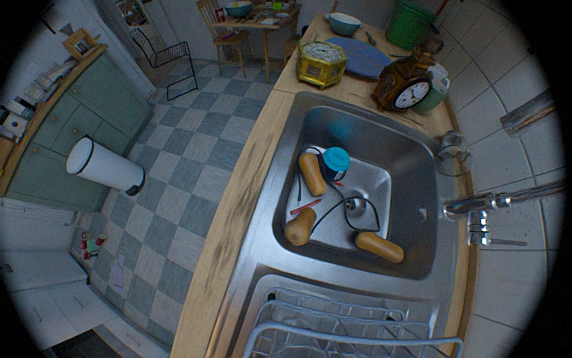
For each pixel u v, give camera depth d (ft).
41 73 1.438
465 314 0.522
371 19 3.135
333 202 1.356
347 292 0.684
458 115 1.017
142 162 4.242
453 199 0.813
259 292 0.694
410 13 1.065
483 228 0.488
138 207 3.759
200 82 5.422
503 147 0.573
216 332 0.595
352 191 1.421
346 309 0.653
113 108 3.216
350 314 0.639
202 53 5.684
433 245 0.747
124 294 2.918
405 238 1.020
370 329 0.605
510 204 0.375
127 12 8.820
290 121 0.994
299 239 0.906
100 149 2.584
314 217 1.147
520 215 0.411
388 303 0.648
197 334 0.594
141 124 4.524
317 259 0.733
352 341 0.297
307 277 0.700
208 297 0.667
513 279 0.347
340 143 1.386
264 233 0.773
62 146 2.135
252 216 0.798
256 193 0.848
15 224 1.476
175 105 5.023
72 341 1.140
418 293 0.634
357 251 1.200
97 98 2.657
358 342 0.295
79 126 2.431
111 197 3.846
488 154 0.697
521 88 0.392
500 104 0.578
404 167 1.245
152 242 3.453
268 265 0.721
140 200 3.829
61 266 2.349
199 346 0.570
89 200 3.145
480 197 0.537
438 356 0.472
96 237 3.395
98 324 1.866
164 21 4.264
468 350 0.386
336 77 1.057
